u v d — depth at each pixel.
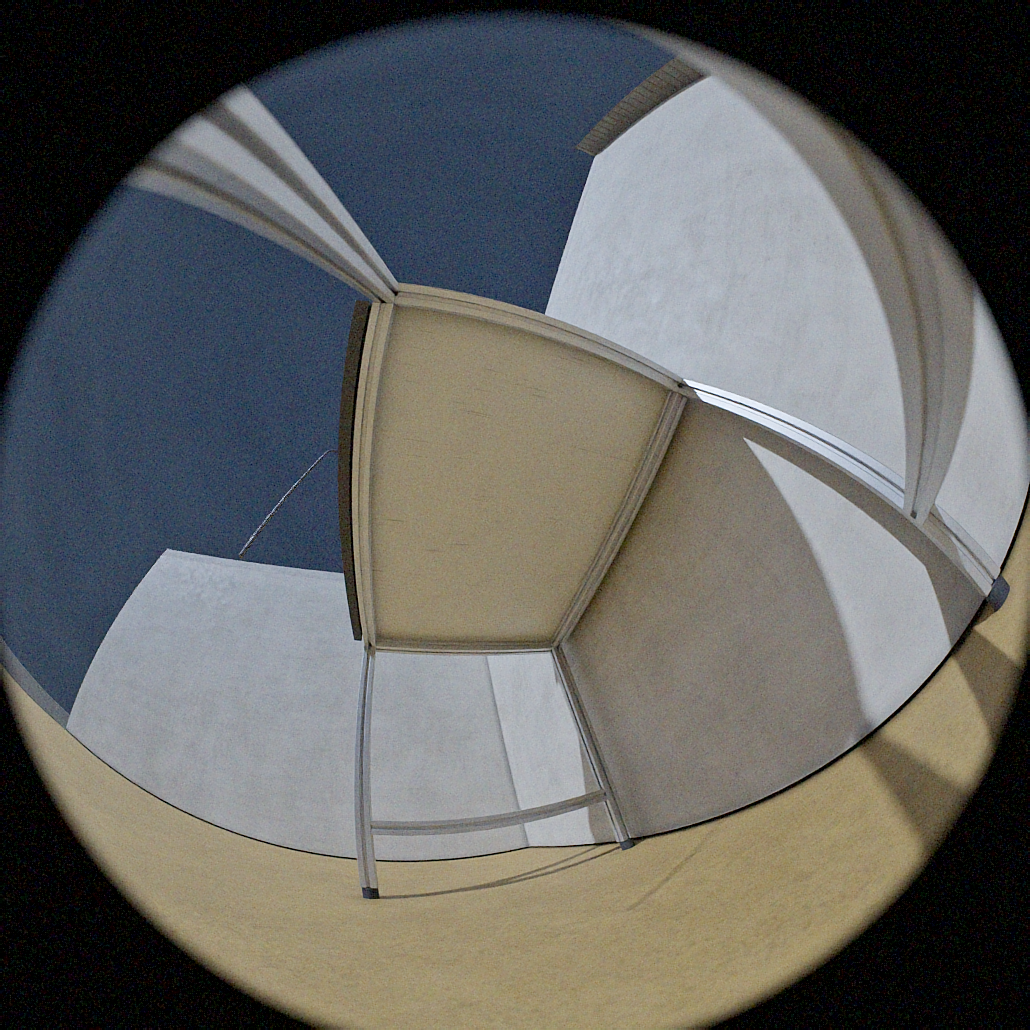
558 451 0.727
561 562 0.951
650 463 0.751
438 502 0.740
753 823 0.243
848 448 0.253
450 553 0.839
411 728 1.774
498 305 0.468
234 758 1.029
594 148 0.867
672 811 0.518
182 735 0.891
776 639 0.425
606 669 0.963
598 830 0.756
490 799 1.468
